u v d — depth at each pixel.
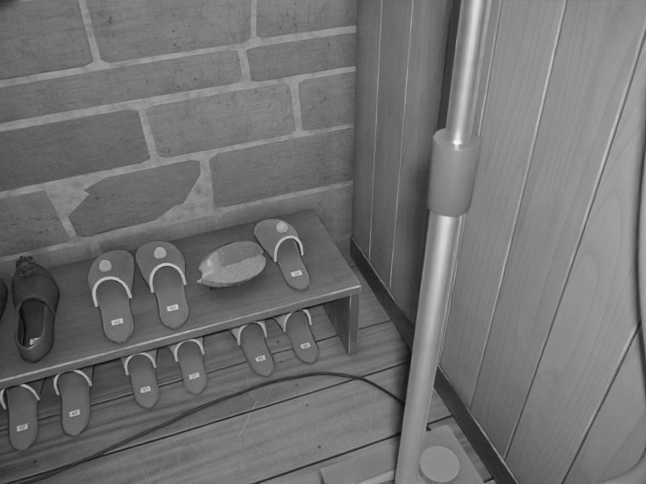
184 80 1.129
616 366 0.695
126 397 1.266
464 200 0.377
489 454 1.057
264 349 1.361
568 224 0.722
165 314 1.142
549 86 0.696
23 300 1.094
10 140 1.075
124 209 1.248
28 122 1.070
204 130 1.206
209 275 1.162
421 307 0.449
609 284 0.676
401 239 1.227
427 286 0.432
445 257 0.410
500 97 0.793
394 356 1.349
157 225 1.302
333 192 1.423
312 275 1.237
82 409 1.232
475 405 1.076
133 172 1.206
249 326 1.417
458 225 0.396
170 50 1.084
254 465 1.137
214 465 1.138
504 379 0.956
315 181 1.382
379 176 1.261
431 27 0.918
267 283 1.219
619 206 0.634
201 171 1.262
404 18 0.993
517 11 0.717
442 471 0.844
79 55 1.032
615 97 0.604
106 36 1.028
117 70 1.072
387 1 1.037
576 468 0.817
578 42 0.634
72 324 1.132
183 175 1.251
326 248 1.306
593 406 0.753
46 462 1.142
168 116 1.161
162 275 1.231
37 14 0.968
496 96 0.801
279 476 1.120
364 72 1.207
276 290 1.202
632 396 0.679
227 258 1.182
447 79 0.910
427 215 1.092
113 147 1.157
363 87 1.230
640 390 0.665
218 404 1.251
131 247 1.309
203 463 1.141
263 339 1.387
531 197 0.780
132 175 1.209
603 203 0.656
